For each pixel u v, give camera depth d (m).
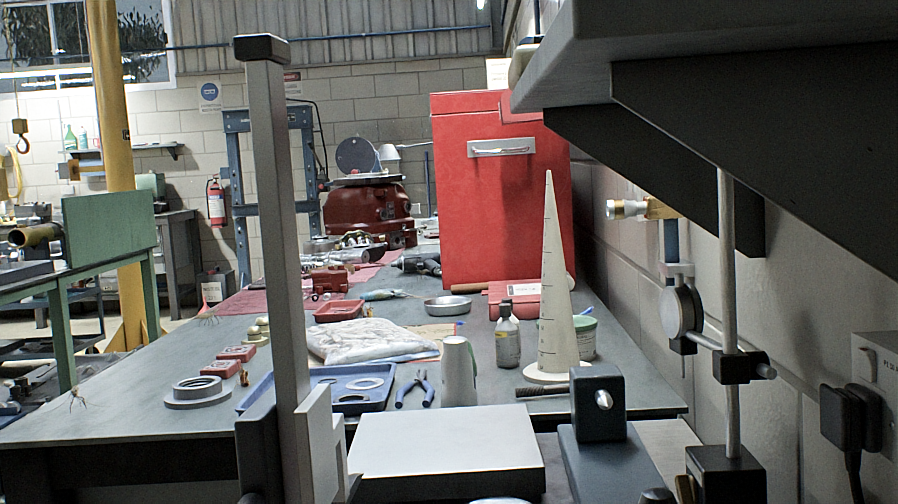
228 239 7.501
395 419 0.954
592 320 1.325
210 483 1.186
